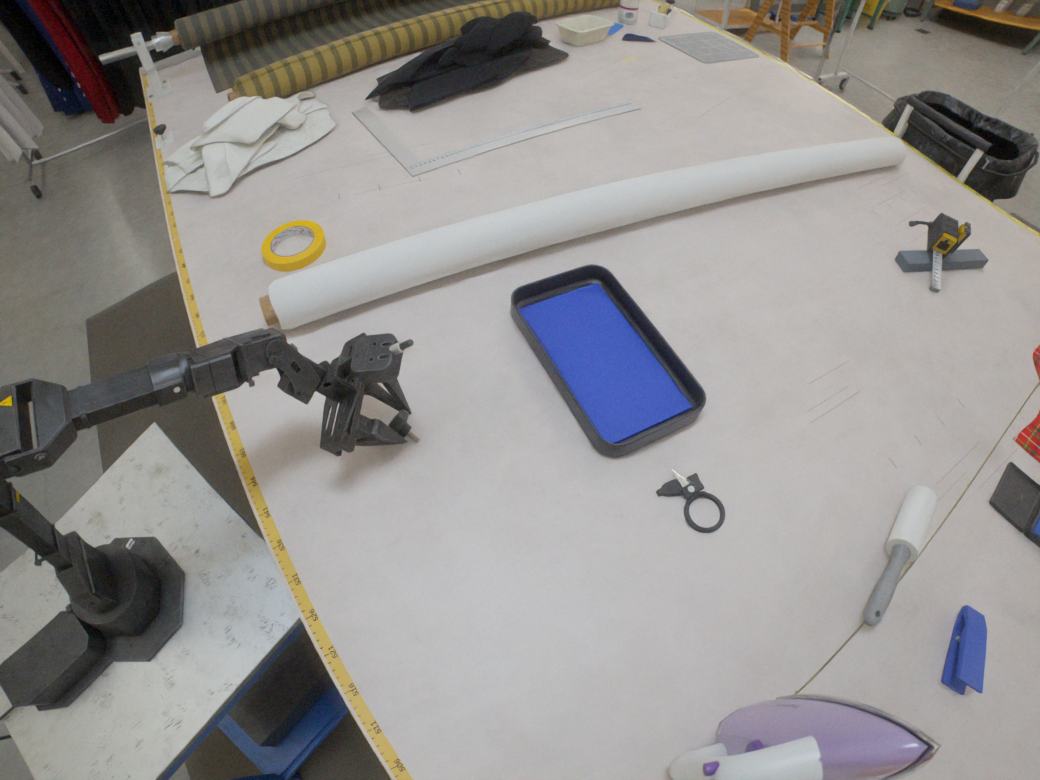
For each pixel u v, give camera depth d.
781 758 0.336
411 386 0.783
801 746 0.339
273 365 0.574
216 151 1.022
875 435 0.755
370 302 0.871
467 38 1.215
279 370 0.626
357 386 0.634
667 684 0.564
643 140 1.175
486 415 0.760
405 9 1.684
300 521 0.663
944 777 0.484
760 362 0.827
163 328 1.986
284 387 0.600
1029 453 0.735
